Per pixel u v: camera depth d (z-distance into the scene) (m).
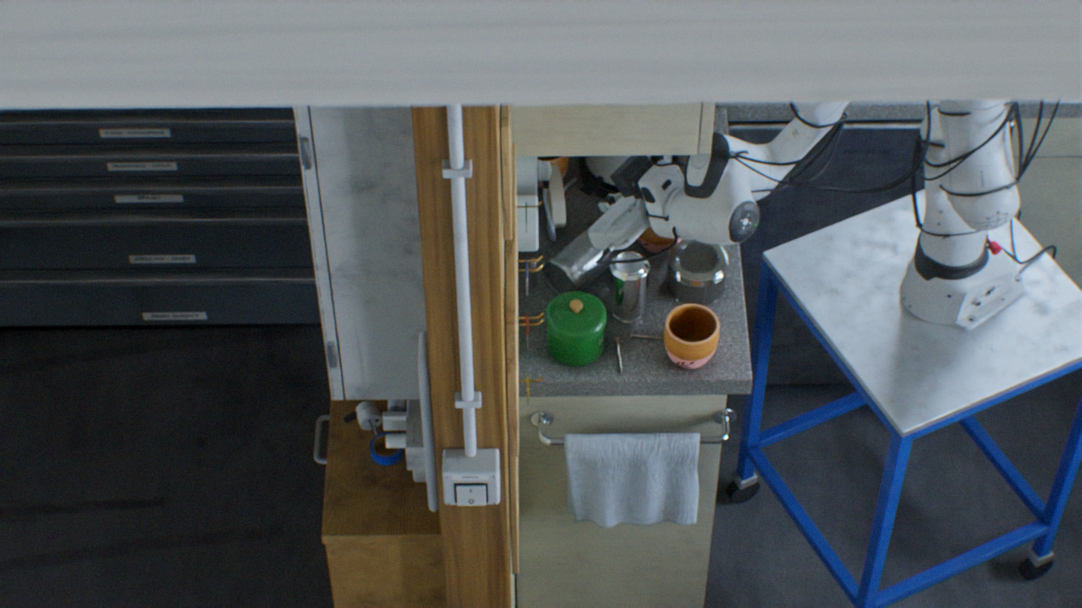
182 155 4.159
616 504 3.617
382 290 2.782
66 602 4.234
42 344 4.670
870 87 0.879
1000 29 0.854
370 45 0.856
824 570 4.285
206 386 4.594
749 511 4.380
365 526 3.213
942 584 4.264
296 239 4.399
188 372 4.619
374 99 0.880
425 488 3.259
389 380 2.933
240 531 4.346
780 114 3.899
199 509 4.382
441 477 2.946
